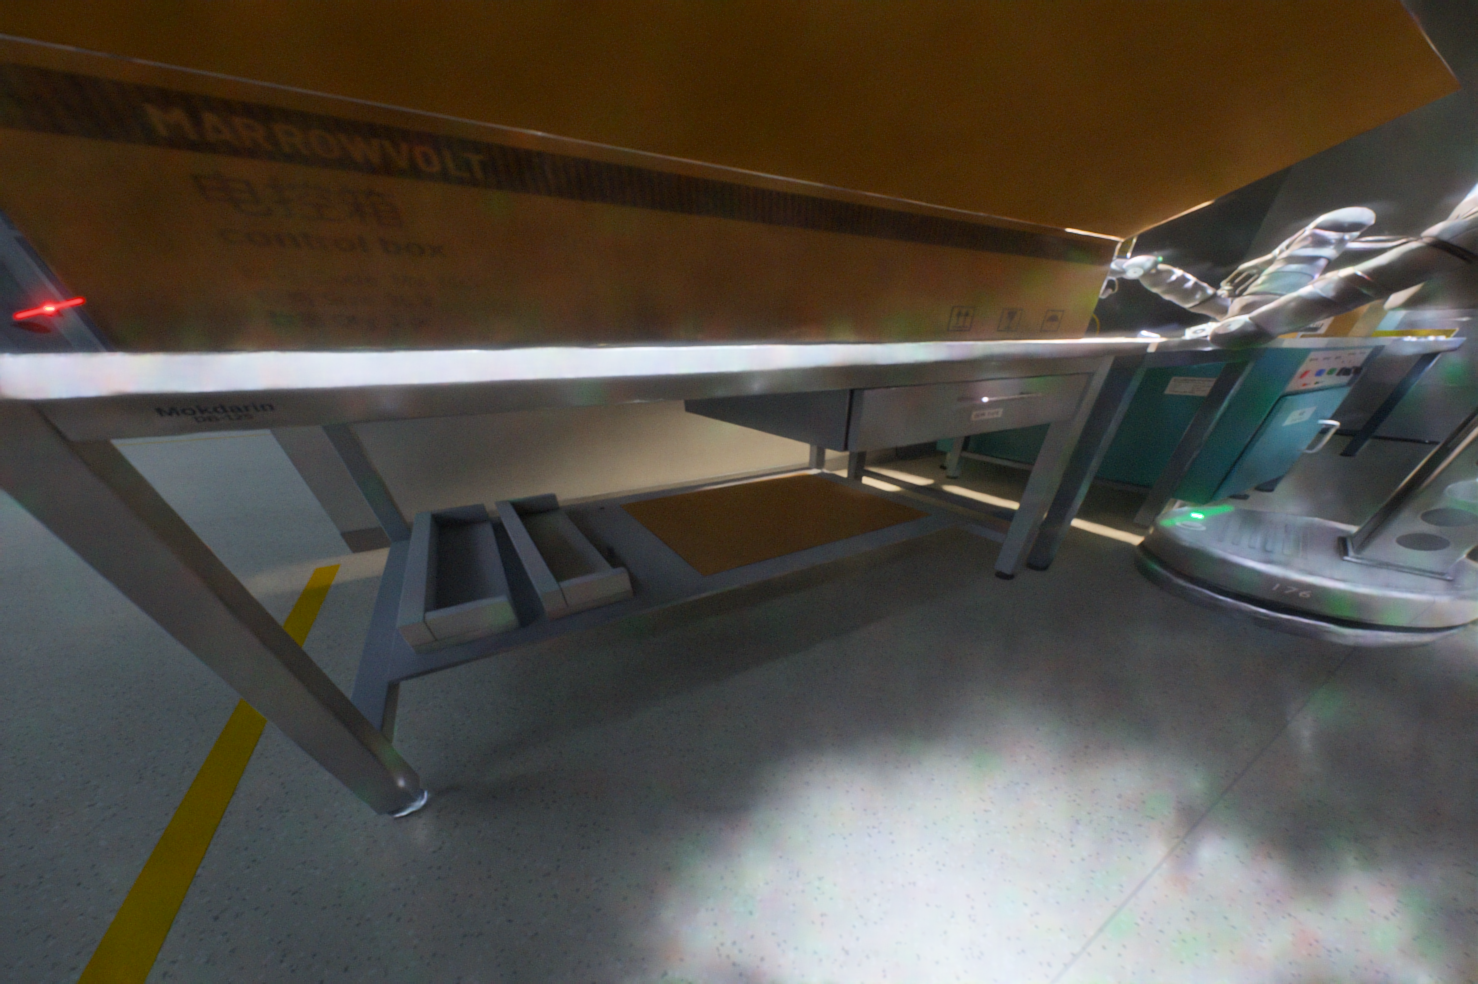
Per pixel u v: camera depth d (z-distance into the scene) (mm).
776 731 659
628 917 447
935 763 606
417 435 1188
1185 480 1301
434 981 403
